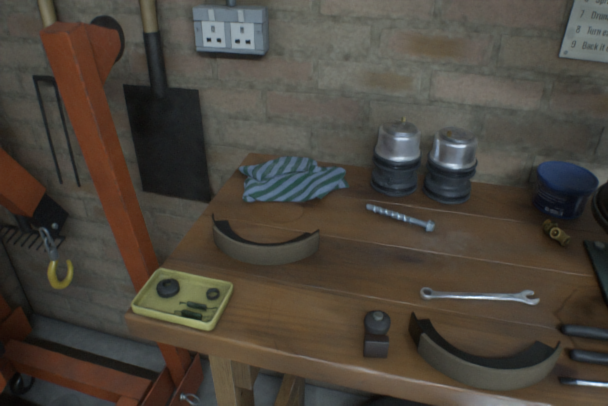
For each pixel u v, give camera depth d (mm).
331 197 846
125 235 937
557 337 565
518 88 840
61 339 1619
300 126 1006
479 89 861
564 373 519
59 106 1087
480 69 843
